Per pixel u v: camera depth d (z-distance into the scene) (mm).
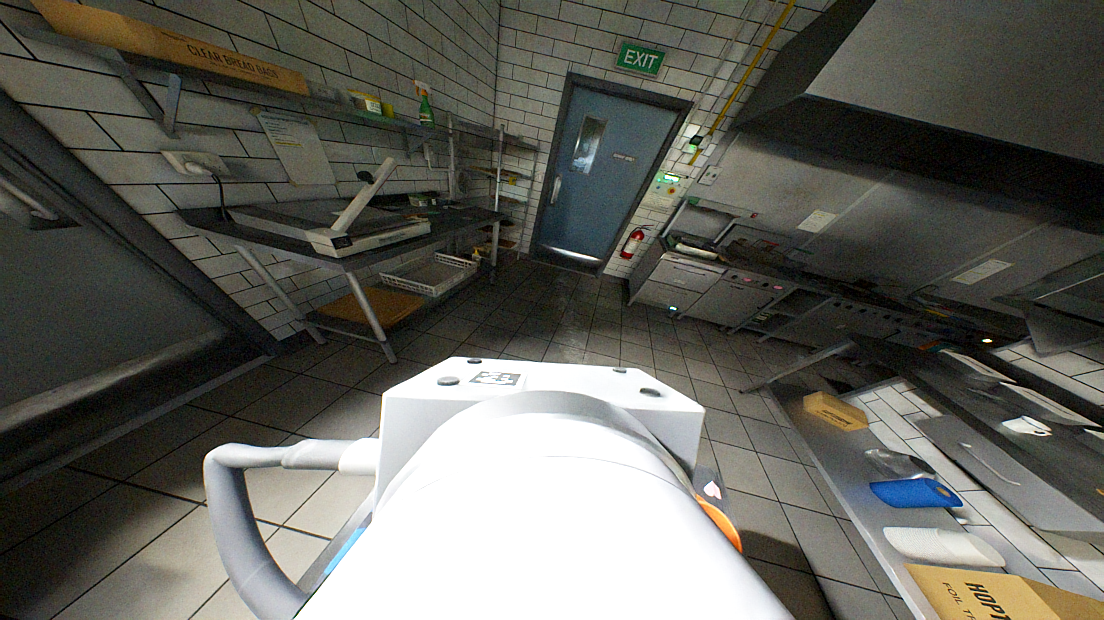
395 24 1167
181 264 862
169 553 723
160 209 777
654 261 2319
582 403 54
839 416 1445
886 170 1925
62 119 594
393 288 1651
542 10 1688
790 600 925
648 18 1623
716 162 2101
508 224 2642
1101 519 622
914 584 870
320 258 830
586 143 6310
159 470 865
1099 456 808
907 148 1720
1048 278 2214
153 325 912
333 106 882
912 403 1426
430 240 1203
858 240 2317
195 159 773
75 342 778
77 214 695
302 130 1009
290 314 1284
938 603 817
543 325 2095
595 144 6717
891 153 1775
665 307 2578
